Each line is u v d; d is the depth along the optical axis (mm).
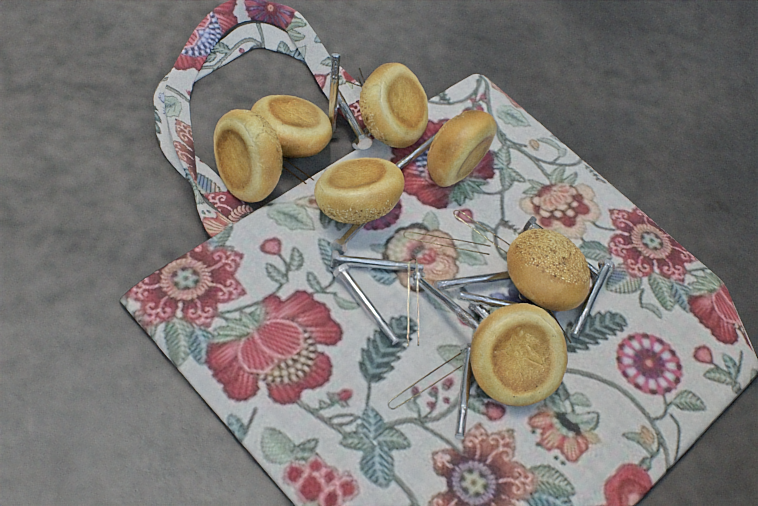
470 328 727
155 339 686
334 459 650
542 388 677
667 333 757
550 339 673
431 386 692
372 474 648
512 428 686
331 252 734
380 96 771
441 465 661
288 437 653
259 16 890
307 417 663
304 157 792
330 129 795
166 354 682
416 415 679
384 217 772
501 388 674
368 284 734
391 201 727
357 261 732
